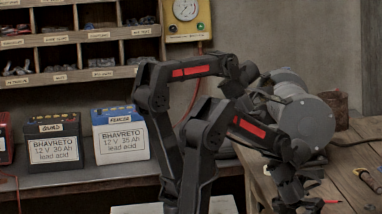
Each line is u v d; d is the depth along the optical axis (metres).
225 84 2.447
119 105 3.690
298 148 2.225
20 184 3.180
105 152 3.334
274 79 3.051
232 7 3.705
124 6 3.583
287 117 2.741
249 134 2.066
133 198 3.799
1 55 3.514
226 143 3.325
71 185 3.202
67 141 3.270
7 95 3.572
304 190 2.270
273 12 3.751
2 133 3.316
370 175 2.774
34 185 3.167
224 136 1.976
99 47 3.598
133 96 2.281
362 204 2.558
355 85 3.916
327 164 2.880
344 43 3.858
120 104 3.690
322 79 3.873
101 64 3.493
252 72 2.488
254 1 3.721
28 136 3.239
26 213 3.705
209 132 1.937
